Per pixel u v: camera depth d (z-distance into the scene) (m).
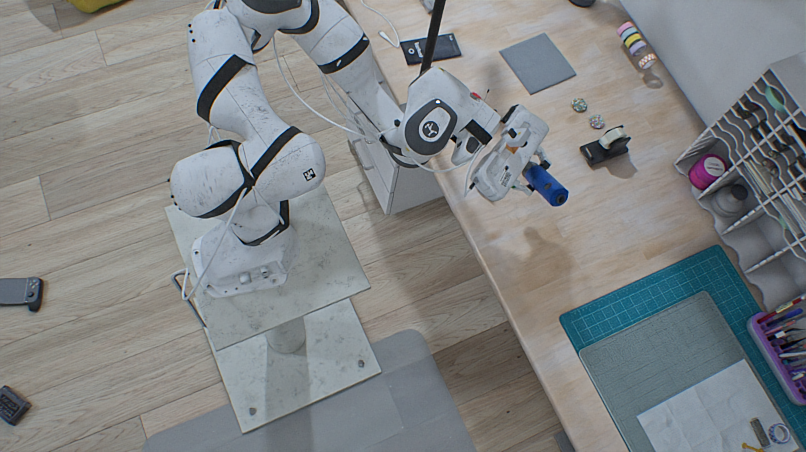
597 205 1.584
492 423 2.092
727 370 1.446
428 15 1.757
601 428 1.374
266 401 2.029
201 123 2.403
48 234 2.176
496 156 1.311
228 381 2.040
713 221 1.602
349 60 1.239
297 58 2.560
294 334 1.922
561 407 1.383
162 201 2.267
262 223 1.192
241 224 1.155
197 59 1.109
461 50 1.723
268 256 1.314
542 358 1.420
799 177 1.311
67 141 2.316
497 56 1.728
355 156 2.417
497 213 1.546
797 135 1.283
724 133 1.490
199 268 1.378
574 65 1.744
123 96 2.411
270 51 2.559
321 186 1.493
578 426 1.371
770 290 1.539
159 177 2.300
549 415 2.121
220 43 1.106
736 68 1.561
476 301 2.248
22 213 2.194
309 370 2.081
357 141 2.232
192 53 1.119
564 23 1.798
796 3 1.354
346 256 1.434
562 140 1.646
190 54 1.125
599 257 1.530
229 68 1.097
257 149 1.077
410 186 2.151
